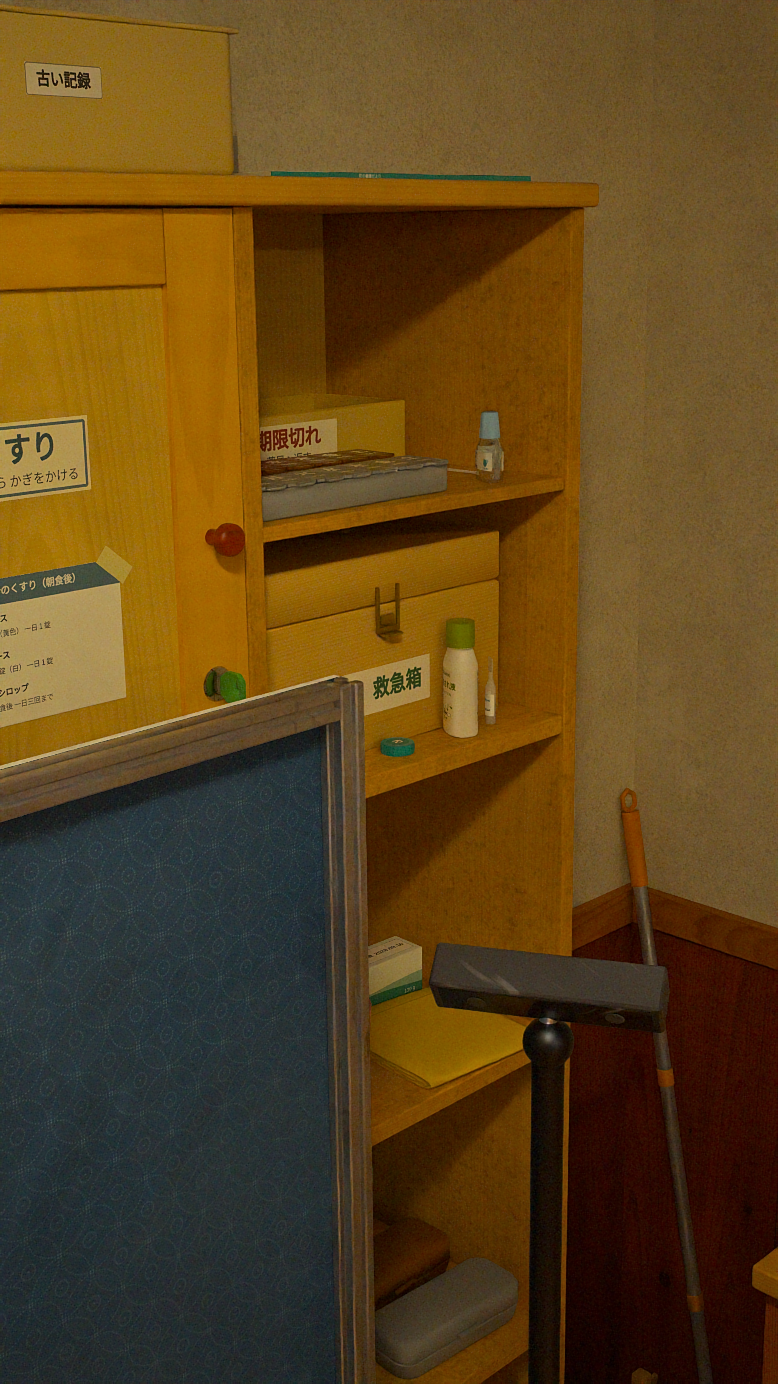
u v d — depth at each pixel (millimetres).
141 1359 986
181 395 1165
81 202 1066
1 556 1092
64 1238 925
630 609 2155
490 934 1664
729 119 1936
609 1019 873
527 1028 896
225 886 970
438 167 1771
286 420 1463
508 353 1502
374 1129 1453
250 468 1222
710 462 2046
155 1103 958
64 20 1078
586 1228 2325
